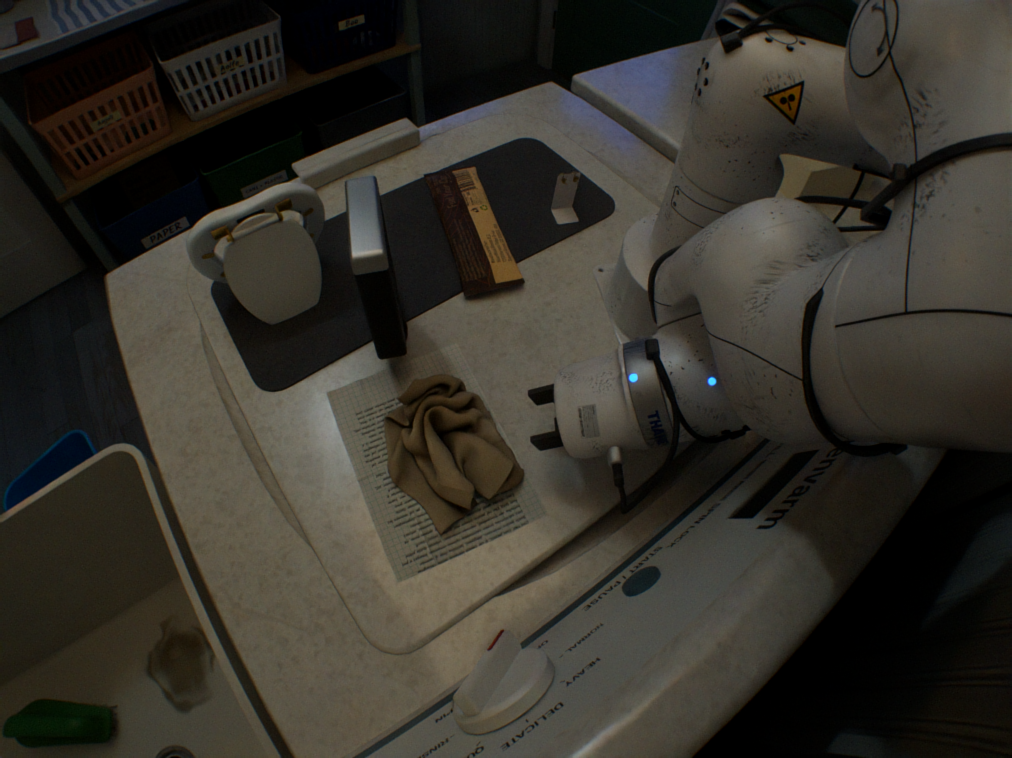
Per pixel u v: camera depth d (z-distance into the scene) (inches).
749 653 8.55
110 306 20.32
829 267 6.96
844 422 6.97
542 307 20.32
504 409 18.03
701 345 12.79
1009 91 3.86
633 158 25.85
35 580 20.58
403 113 73.96
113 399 58.11
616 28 80.13
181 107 58.16
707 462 17.46
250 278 17.87
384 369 18.69
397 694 13.56
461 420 16.39
